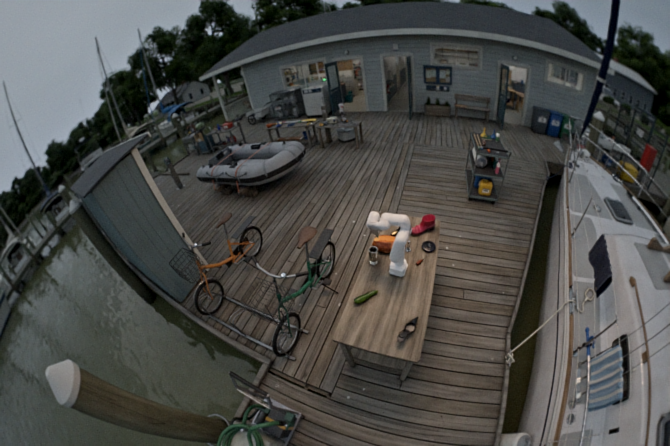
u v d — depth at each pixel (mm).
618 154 4328
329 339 2325
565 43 3809
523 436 992
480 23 5095
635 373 497
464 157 4803
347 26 6787
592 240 1810
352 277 2923
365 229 3526
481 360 1821
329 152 5826
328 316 2540
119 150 2142
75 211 2193
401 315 1558
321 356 2187
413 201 3862
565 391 925
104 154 2790
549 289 2078
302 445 1485
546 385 1233
